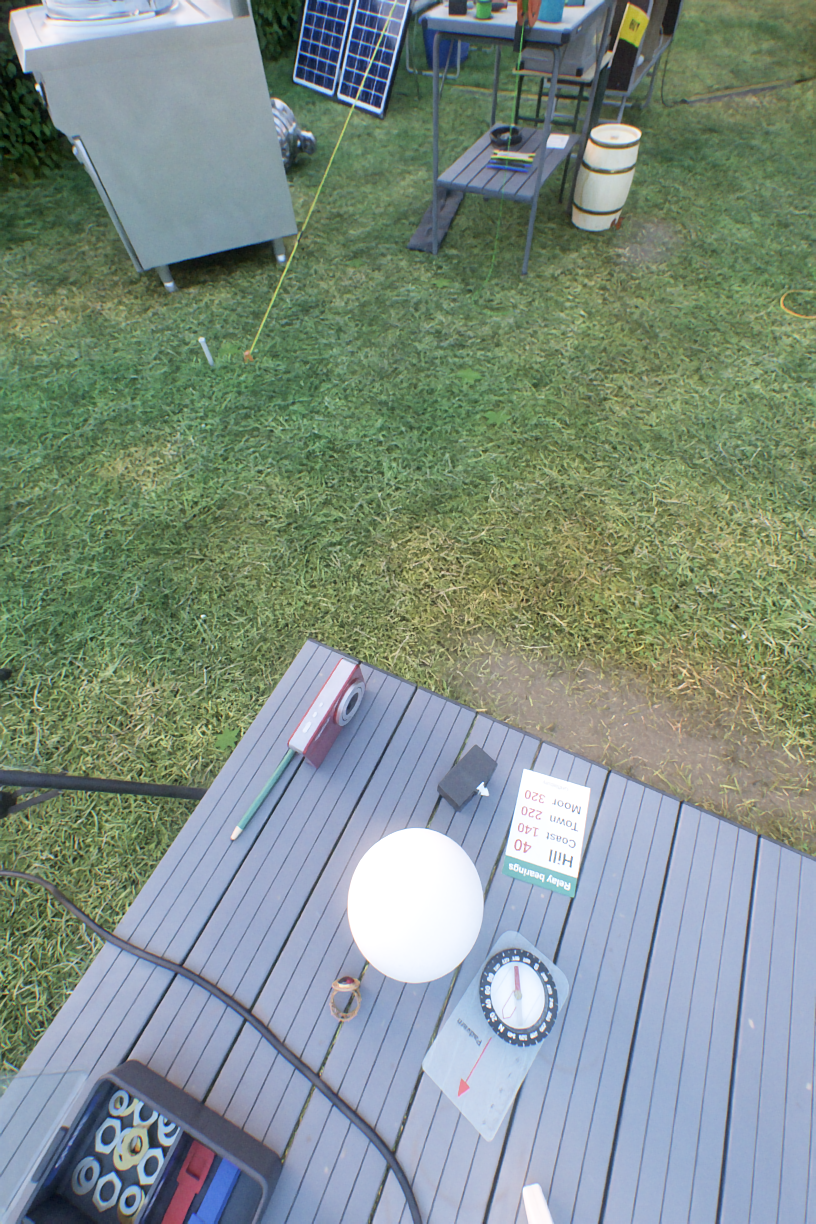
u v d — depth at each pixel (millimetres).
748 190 2622
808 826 1072
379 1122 324
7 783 796
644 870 394
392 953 307
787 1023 347
